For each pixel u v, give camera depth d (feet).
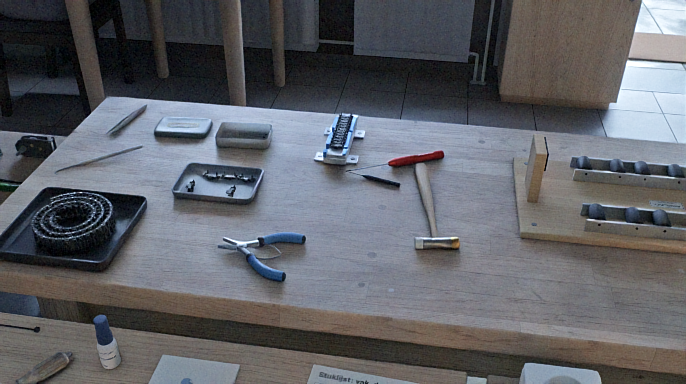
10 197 3.460
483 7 10.640
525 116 10.211
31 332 2.909
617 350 2.676
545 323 2.755
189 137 3.972
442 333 2.771
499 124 9.994
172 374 2.705
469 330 2.738
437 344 2.810
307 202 3.447
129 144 3.911
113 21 10.427
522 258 3.095
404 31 10.732
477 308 2.825
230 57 8.351
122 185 3.560
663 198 3.434
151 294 2.911
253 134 3.982
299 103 10.494
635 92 10.940
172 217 3.331
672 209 3.355
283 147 3.896
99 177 3.621
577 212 3.327
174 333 3.452
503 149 3.900
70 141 3.934
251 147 3.871
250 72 11.426
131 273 2.986
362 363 2.788
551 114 10.273
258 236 3.213
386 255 3.105
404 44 10.852
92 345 2.853
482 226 3.293
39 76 11.249
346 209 3.399
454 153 3.858
